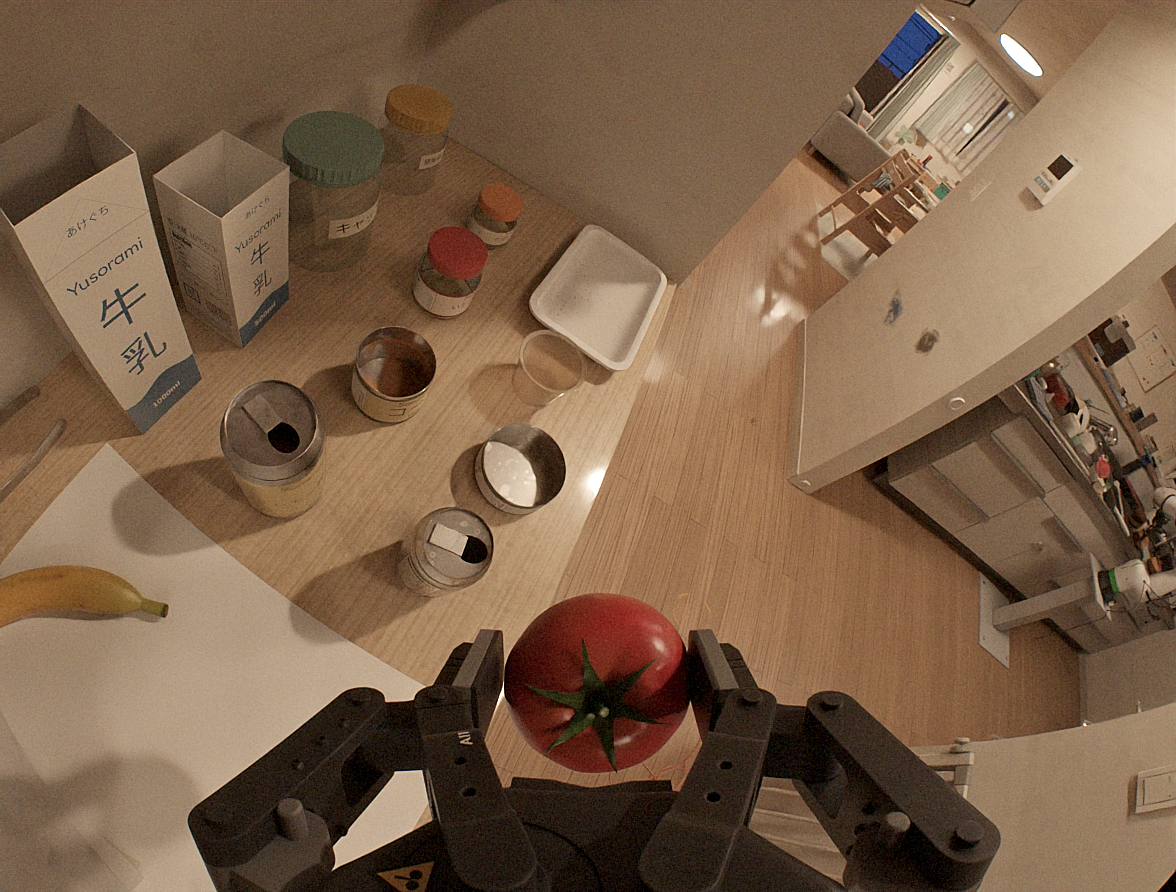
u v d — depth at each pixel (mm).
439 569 266
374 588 332
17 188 183
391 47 527
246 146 321
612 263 637
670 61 485
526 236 611
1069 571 1528
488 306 525
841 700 79
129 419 318
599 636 121
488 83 598
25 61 173
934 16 4366
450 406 444
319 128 397
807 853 625
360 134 411
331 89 481
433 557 269
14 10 148
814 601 1461
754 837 50
